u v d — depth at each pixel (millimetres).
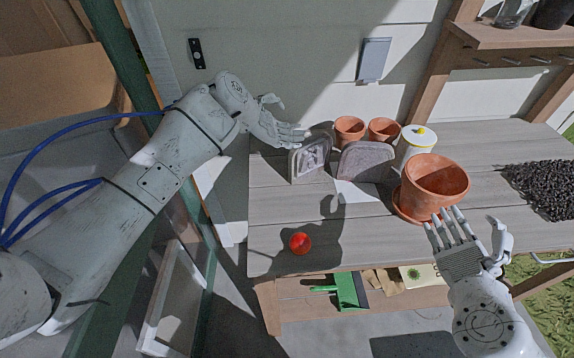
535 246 685
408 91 949
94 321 559
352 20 748
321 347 1295
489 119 1088
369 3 722
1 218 293
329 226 724
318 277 1261
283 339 1318
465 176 657
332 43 797
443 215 513
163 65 779
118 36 668
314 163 814
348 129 942
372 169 783
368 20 752
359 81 904
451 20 735
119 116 396
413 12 748
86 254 306
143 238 761
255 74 843
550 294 1467
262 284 759
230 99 450
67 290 287
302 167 791
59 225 309
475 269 393
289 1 702
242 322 1370
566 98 965
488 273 383
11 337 220
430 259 673
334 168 873
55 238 301
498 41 638
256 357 1267
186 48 770
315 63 836
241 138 1041
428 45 828
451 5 744
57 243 300
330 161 897
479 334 297
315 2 709
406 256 666
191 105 388
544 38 649
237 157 1108
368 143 726
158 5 681
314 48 803
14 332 219
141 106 772
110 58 668
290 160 748
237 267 1568
